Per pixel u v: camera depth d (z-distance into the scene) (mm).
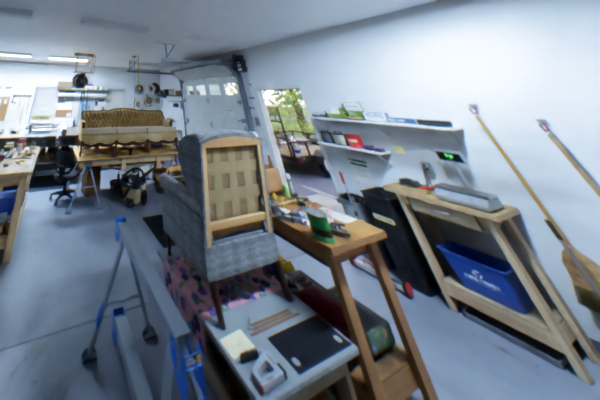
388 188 2253
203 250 1430
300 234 1526
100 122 4592
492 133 2021
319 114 3218
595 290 1461
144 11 2913
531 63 1906
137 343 1549
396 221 2198
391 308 1394
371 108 2817
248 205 1654
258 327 1257
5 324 1660
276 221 1691
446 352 1530
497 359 1494
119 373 1379
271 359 1083
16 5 2798
